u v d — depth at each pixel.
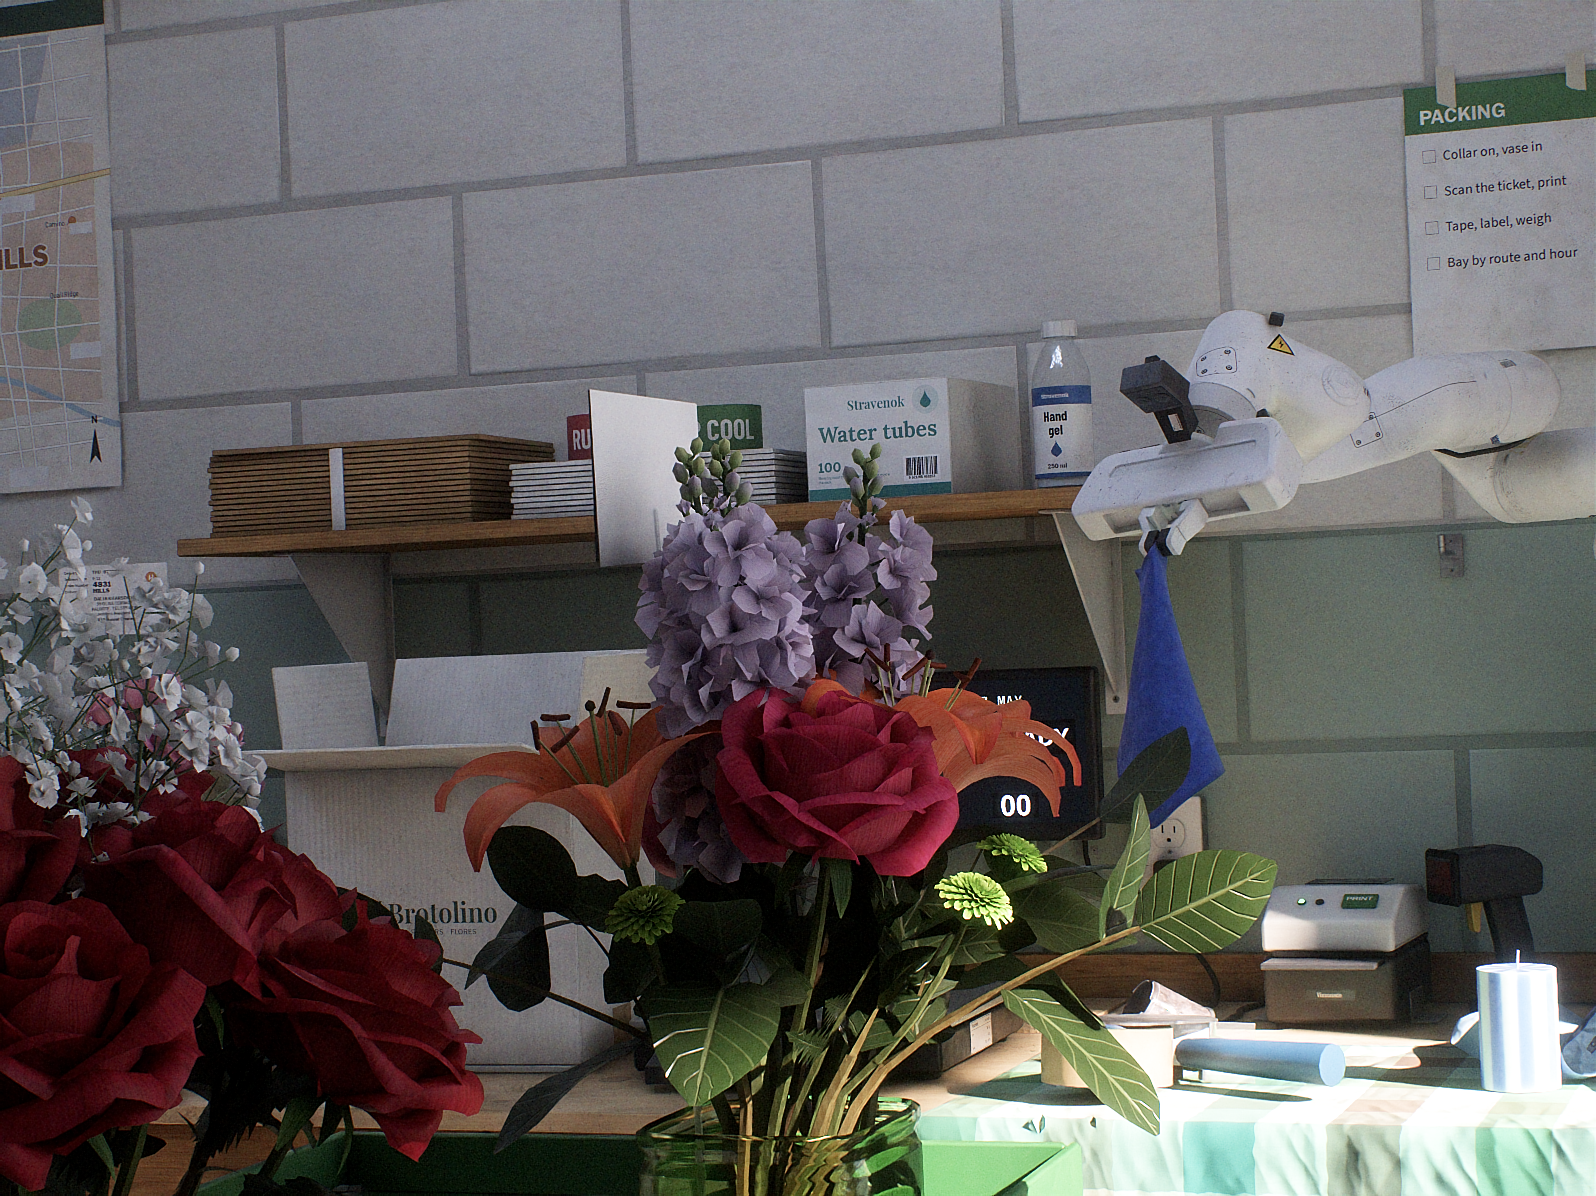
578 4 3.428
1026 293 3.241
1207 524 3.173
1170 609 2.443
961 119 3.265
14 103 3.696
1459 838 3.085
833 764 1.118
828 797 1.110
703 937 1.117
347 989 0.952
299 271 3.562
